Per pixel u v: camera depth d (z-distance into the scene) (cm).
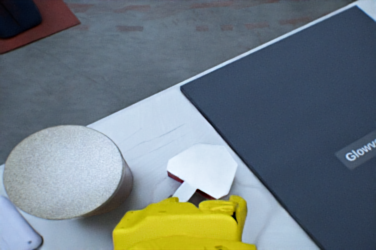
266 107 44.1
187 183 35.6
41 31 132.3
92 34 133.4
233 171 36.3
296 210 39.0
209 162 36.6
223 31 136.4
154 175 41.8
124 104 122.4
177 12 139.2
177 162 36.4
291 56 47.3
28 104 121.0
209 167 36.3
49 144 29.5
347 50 48.1
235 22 138.3
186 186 35.5
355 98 45.1
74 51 130.1
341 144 42.4
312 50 47.8
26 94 122.4
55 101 121.8
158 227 17.7
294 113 43.9
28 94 122.4
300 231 39.9
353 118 43.9
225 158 36.8
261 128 42.9
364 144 42.5
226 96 44.5
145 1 140.7
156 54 131.0
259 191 41.5
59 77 125.6
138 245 15.3
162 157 42.7
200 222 17.6
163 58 130.5
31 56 128.5
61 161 29.0
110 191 28.2
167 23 136.8
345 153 42.0
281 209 40.8
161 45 132.7
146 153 42.8
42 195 27.9
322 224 38.5
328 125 43.4
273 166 41.0
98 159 29.2
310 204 39.4
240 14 140.0
